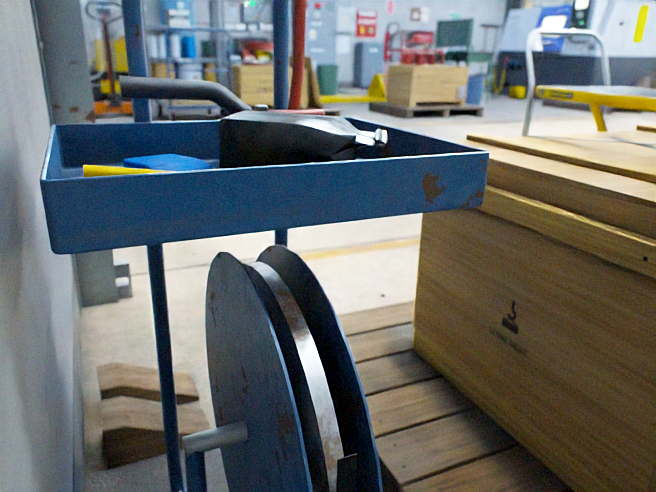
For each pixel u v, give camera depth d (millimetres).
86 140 680
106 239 418
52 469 575
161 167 575
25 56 936
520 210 808
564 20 10166
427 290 1106
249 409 634
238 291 612
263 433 585
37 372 556
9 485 359
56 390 697
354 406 517
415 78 6638
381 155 751
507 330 899
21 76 815
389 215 522
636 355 685
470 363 1004
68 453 757
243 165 552
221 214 450
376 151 763
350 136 534
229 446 785
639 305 673
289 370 556
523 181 825
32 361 532
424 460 873
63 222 401
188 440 637
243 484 722
